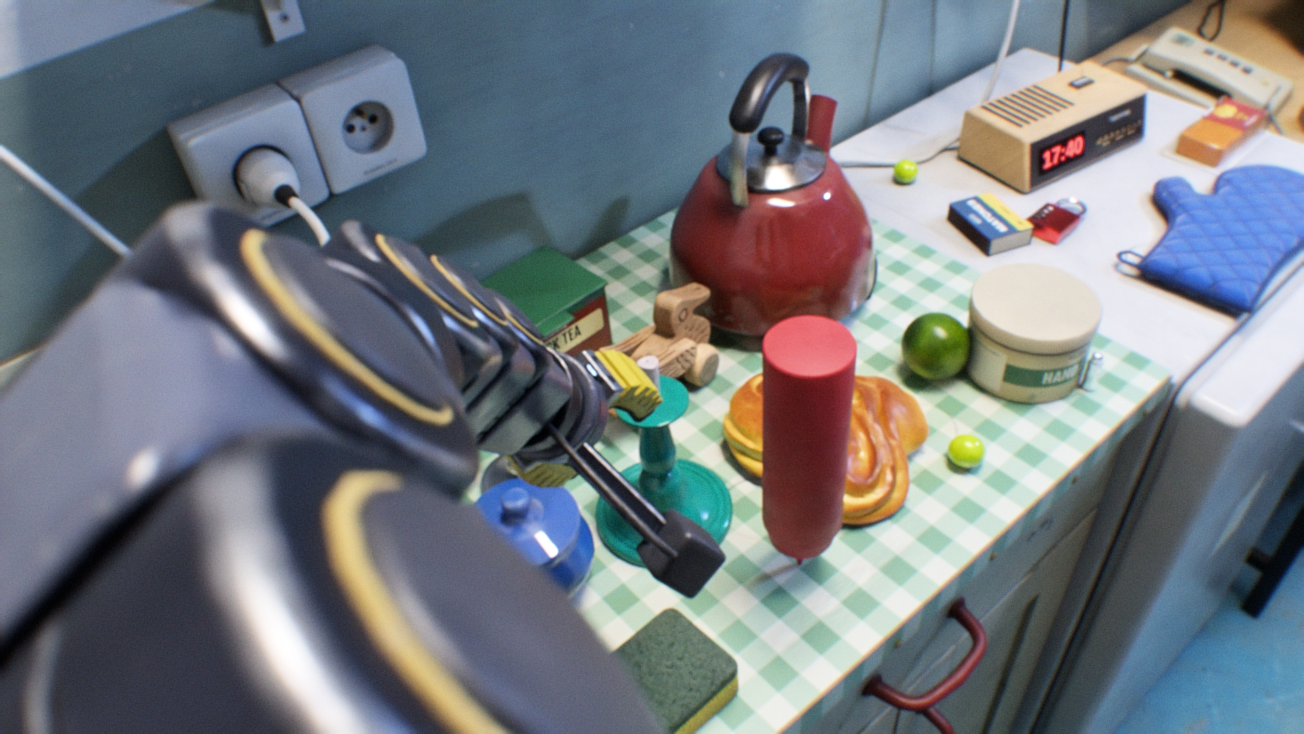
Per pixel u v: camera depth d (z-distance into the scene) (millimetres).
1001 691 1061
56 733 53
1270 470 1049
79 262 645
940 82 1231
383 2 698
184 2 607
